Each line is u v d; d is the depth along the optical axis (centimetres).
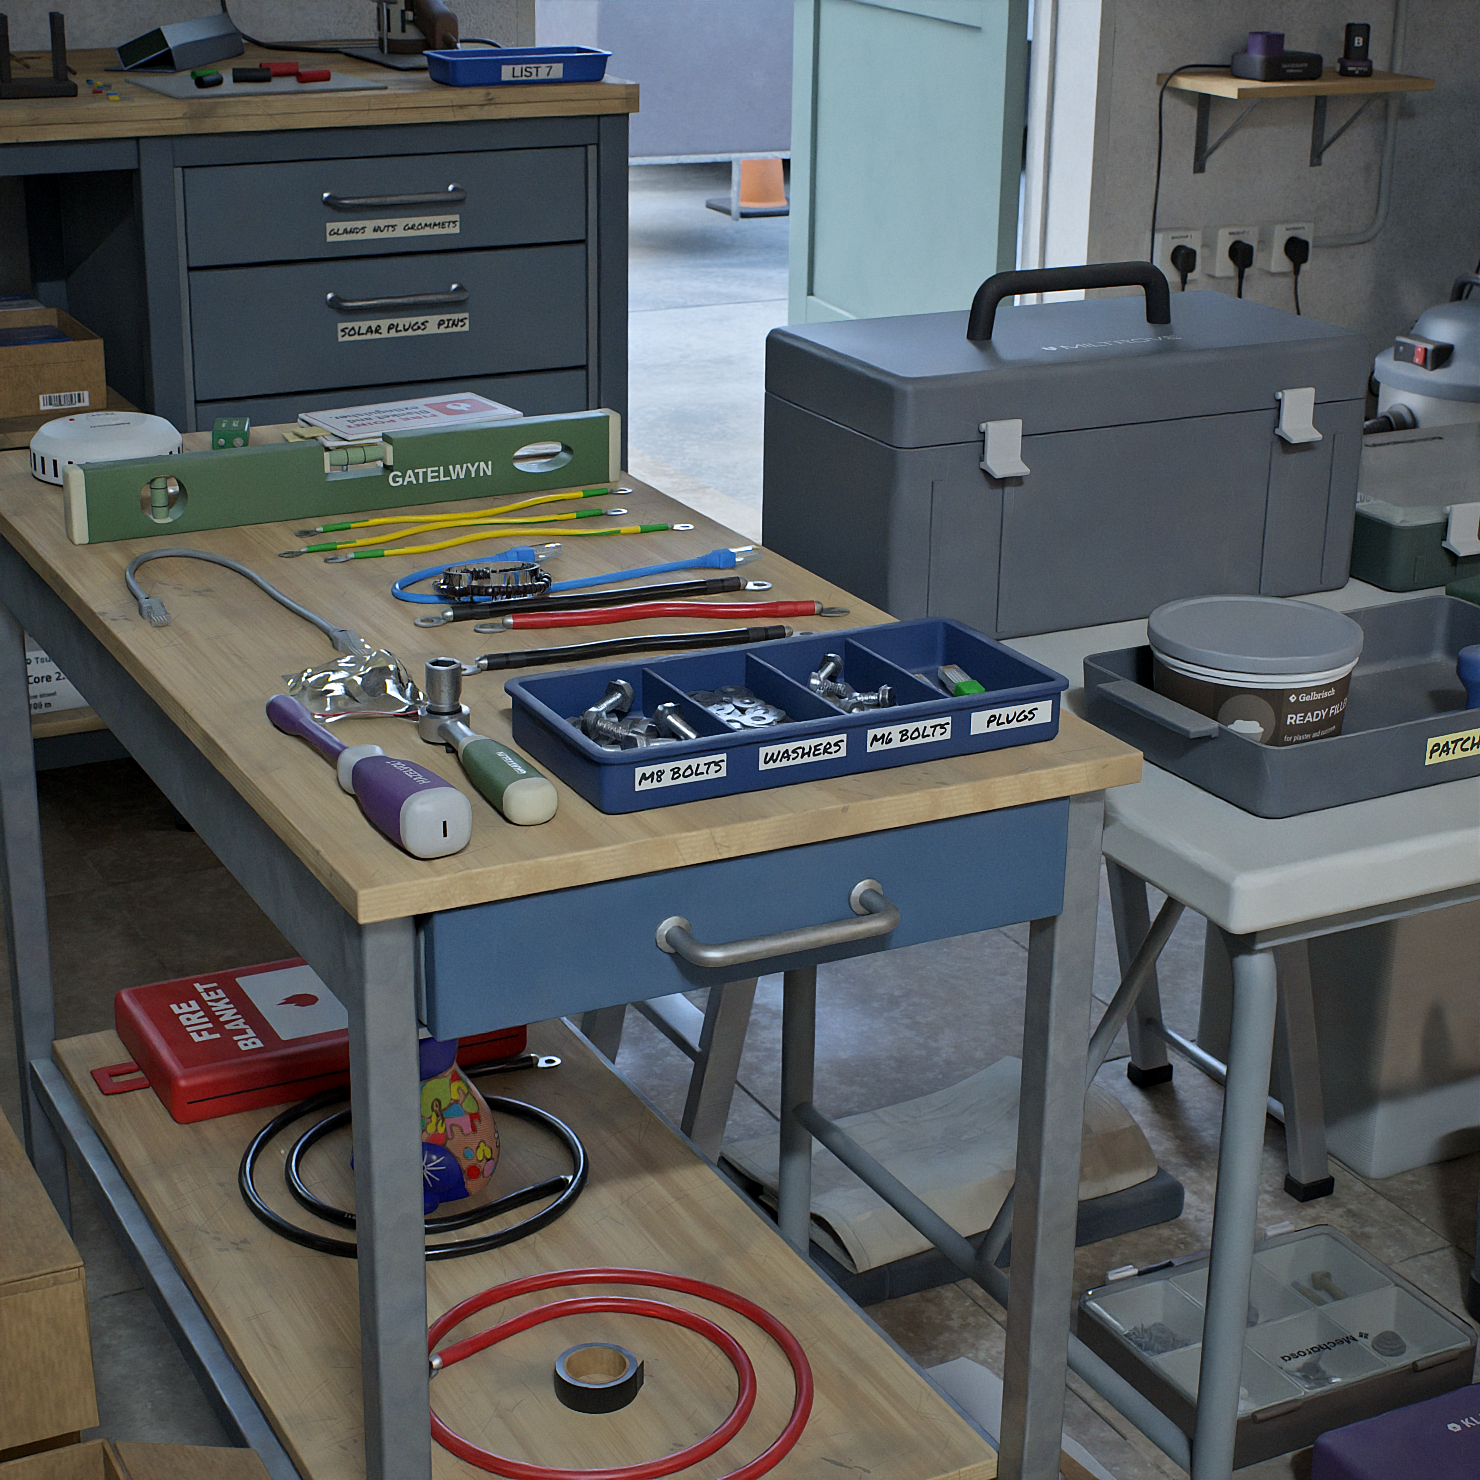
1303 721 154.0
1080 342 181.6
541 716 136.5
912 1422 164.2
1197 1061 264.9
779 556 176.3
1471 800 153.0
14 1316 154.5
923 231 497.7
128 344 338.7
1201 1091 274.2
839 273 538.2
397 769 129.0
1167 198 453.8
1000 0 454.5
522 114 324.0
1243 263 456.3
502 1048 208.5
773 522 187.8
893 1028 286.8
